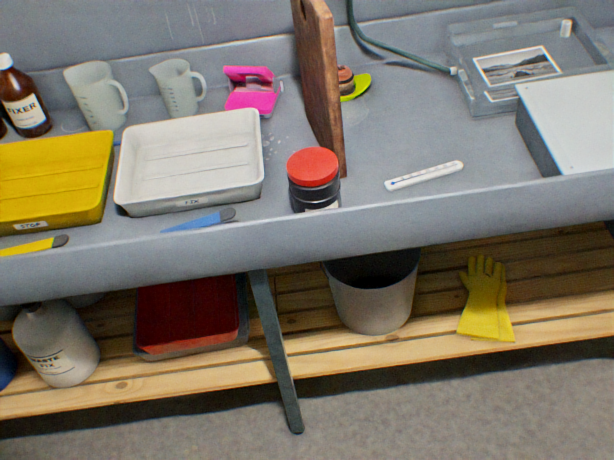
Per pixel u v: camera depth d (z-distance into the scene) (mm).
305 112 1685
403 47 1774
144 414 2056
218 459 1926
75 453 1993
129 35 1699
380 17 1723
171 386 1823
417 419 1939
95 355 1882
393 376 2045
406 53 1690
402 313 1814
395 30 1736
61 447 2012
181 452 1955
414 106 1650
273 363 1671
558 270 1938
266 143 1618
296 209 1396
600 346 2032
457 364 2047
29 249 1416
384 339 1846
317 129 1540
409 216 1285
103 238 1458
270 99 1697
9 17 1638
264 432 1967
